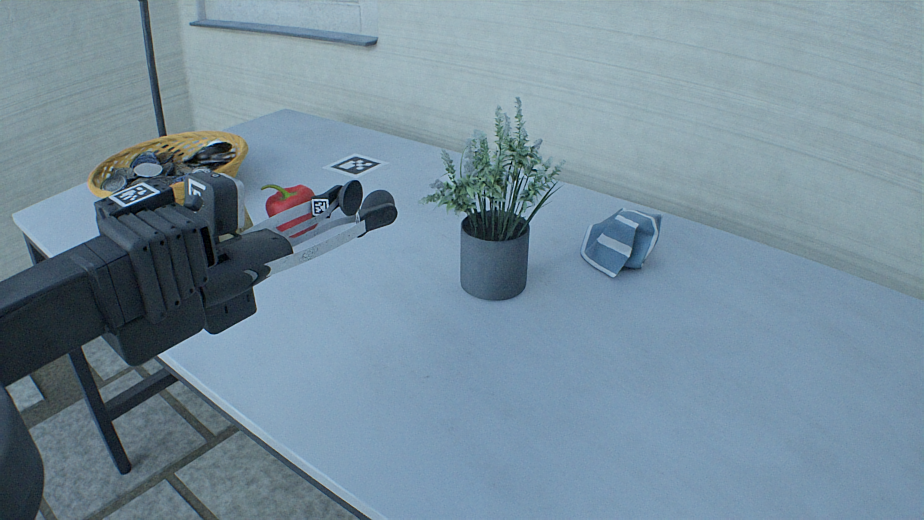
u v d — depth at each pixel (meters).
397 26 1.445
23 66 1.649
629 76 1.133
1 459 0.217
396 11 1.428
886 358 0.703
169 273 0.383
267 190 1.134
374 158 1.263
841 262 0.998
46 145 1.808
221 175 0.517
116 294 0.360
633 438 0.614
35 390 1.674
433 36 1.390
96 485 1.405
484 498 0.553
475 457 0.597
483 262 0.800
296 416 0.642
